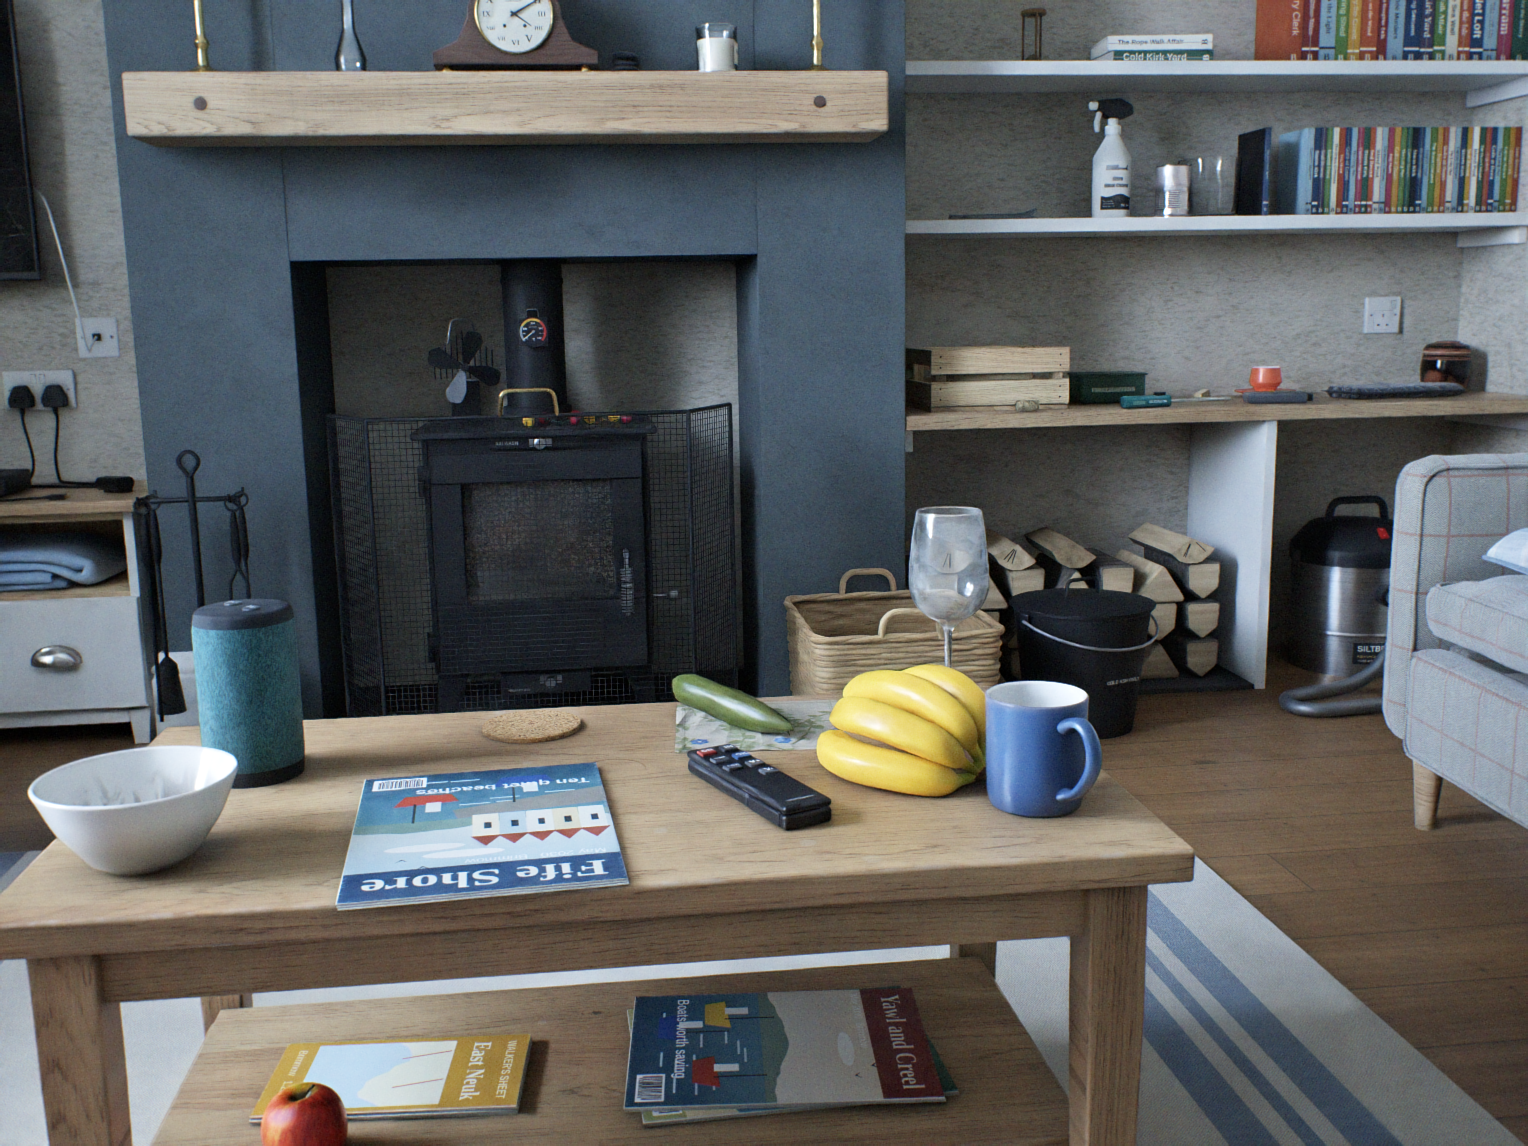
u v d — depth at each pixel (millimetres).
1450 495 2167
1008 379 3055
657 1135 1231
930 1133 1226
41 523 3114
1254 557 3119
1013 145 3254
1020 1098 1278
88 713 2883
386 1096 1284
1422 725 2151
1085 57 3238
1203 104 3288
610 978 1825
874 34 2789
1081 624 2737
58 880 1084
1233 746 2744
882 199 2846
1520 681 1996
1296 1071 1573
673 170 2789
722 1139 1223
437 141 2662
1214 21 3258
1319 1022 1679
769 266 2843
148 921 1017
